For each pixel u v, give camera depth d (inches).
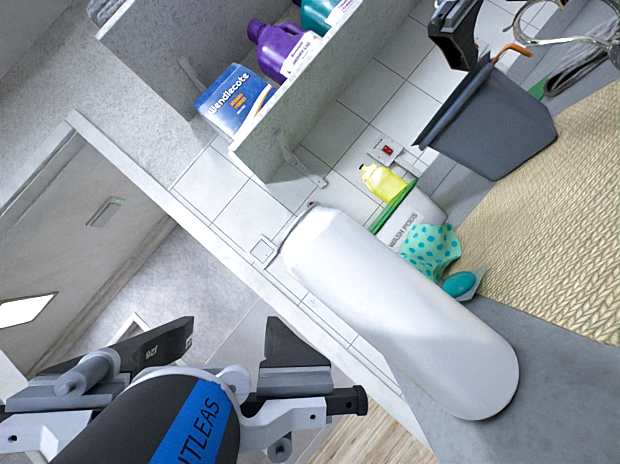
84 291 73.45
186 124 29.70
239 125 22.38
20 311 59.29
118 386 3.90
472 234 11.08
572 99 12.31
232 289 79.16
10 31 30.78
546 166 9.76
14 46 31.83
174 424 2.50
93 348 80.66
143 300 81.16
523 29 27.44
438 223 15.50
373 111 27.76
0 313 55.32
